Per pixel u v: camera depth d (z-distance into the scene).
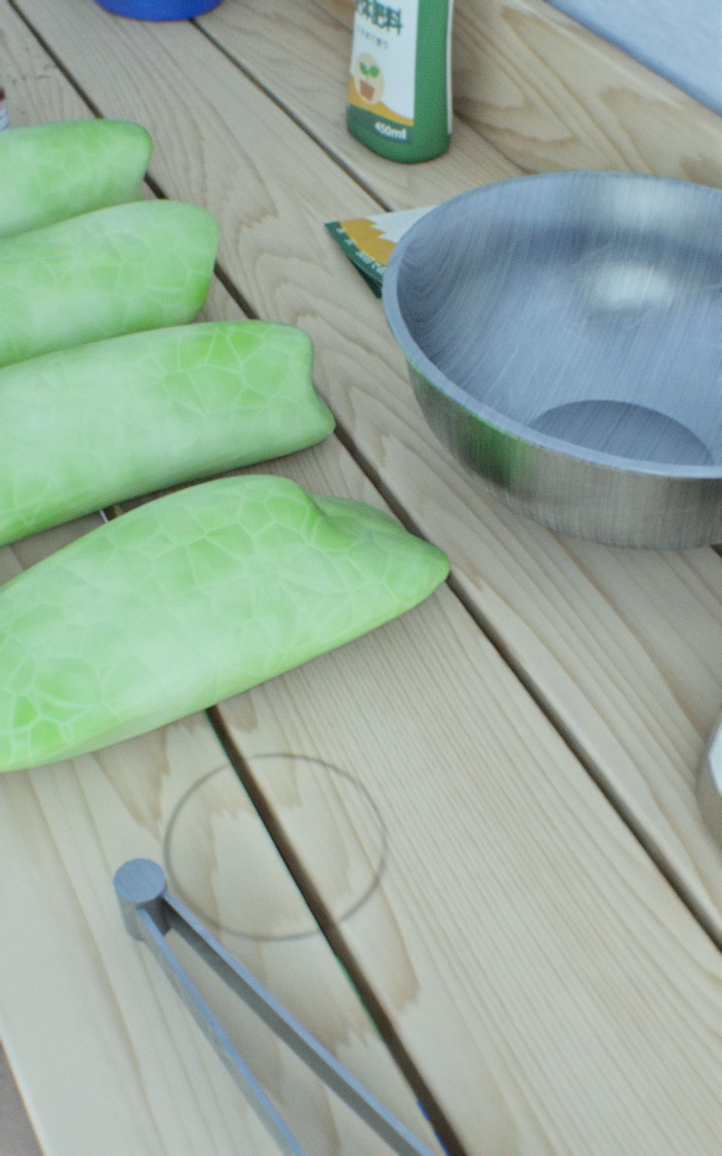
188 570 0.433
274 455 0.536
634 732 0.455
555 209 0.566
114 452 0.495
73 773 0.437
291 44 0.866
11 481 0.476
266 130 0.771
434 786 0.438
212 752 0.445
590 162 0.676
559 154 0.700
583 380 0.585
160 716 0.431
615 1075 0.365
